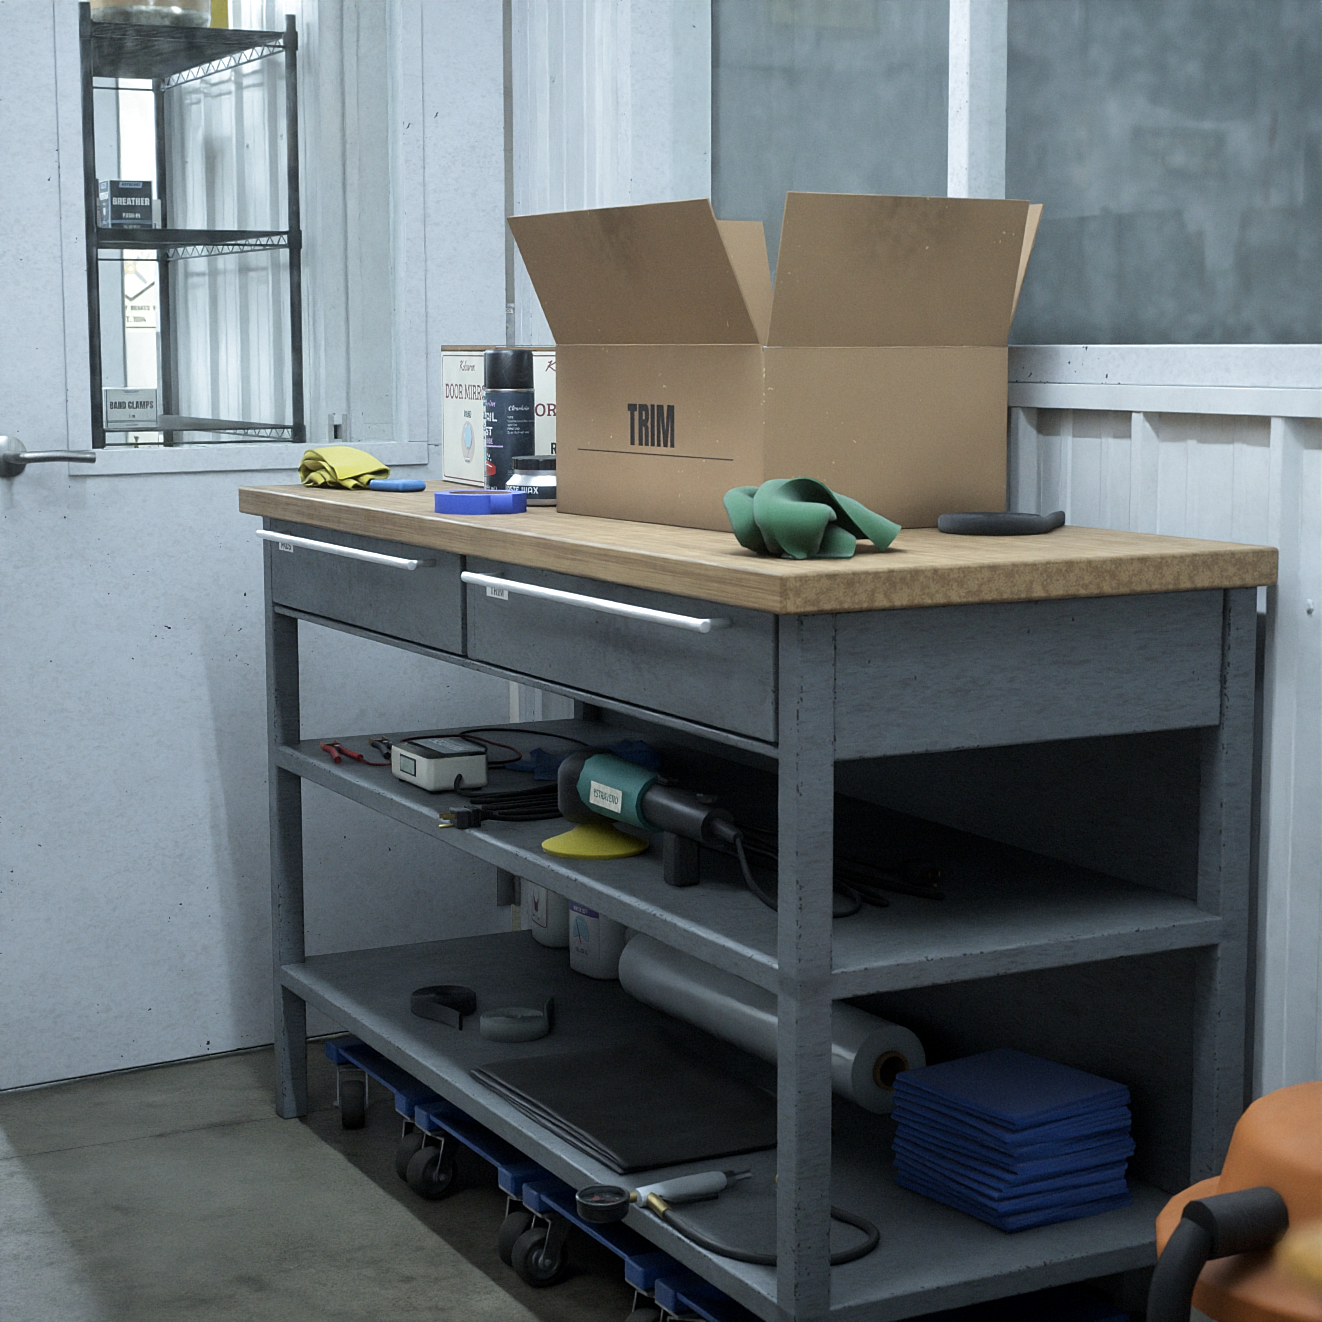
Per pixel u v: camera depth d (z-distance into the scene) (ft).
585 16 12.944
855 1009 10.029
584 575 8.607
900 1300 7.966
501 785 10.950
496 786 10.926
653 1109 9.786
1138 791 8.893
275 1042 12.323
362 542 10.788
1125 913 8.462
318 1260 10.396
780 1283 7.863
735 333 8.799
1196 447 8.806
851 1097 9.779
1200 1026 8.537
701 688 8.081
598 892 8.886
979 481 9.261
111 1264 10.357
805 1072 7.700
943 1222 8.599
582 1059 10.404
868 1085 9.759
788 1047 7.726
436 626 10.086
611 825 9.547
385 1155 11.738
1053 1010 9.434
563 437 9.956
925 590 7.629
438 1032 10.991
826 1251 7.812
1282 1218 6.375
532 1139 9.548
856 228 8.725
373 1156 11.724
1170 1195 8.864
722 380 8.927
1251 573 8.222
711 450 9.021
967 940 8.087
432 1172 11.091
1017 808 9.564
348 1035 13.778
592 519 9.652
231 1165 11.602
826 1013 7.712
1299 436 8.326
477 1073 10.253
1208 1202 6.334
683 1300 8.916
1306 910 8.449
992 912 8.483
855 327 8.867
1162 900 8.658
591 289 9.495
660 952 11.141
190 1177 11.436
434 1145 11.224
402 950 12.479
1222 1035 8.473
